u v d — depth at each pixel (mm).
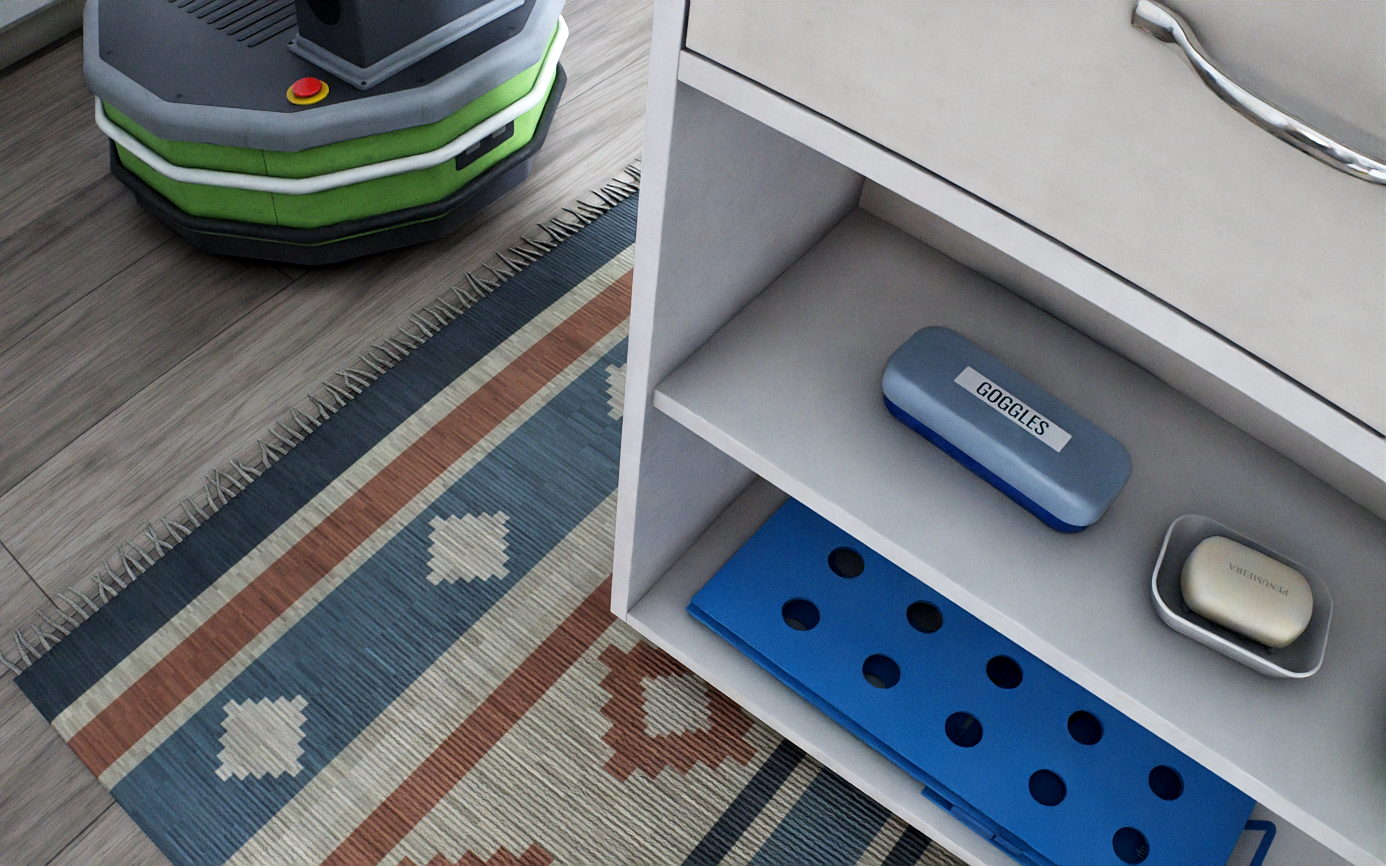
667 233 655
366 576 1113
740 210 722
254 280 1358
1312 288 415
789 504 1057
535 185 1513
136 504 1139
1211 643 662
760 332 807
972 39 447
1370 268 393
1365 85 353
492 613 1102
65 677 1003
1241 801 899
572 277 1402
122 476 1159
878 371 795
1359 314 408
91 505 1132
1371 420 431
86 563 1088
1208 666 668
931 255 878
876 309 834
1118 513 737
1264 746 635
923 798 908
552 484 1206
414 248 1417
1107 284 479
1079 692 957
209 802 948
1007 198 487
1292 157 389
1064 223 475
